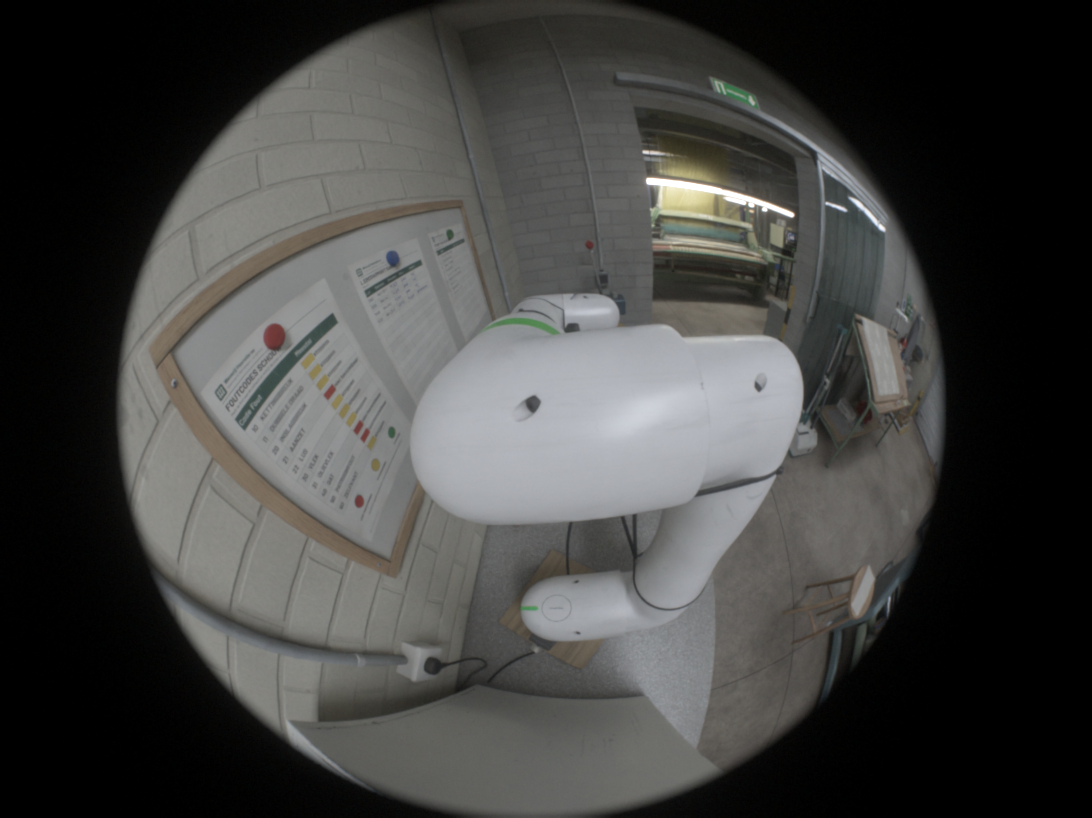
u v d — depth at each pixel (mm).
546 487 116
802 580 669
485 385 124
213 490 84
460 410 121
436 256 481
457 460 119
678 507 186
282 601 119
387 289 345
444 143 435
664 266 3463
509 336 169
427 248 444
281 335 167
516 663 406
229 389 112
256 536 123
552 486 116
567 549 442
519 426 114
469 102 498
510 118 667
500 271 920
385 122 210
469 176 624
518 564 618
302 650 96
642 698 253
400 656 243
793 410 100
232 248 81
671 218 3201
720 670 546
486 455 116
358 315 290
